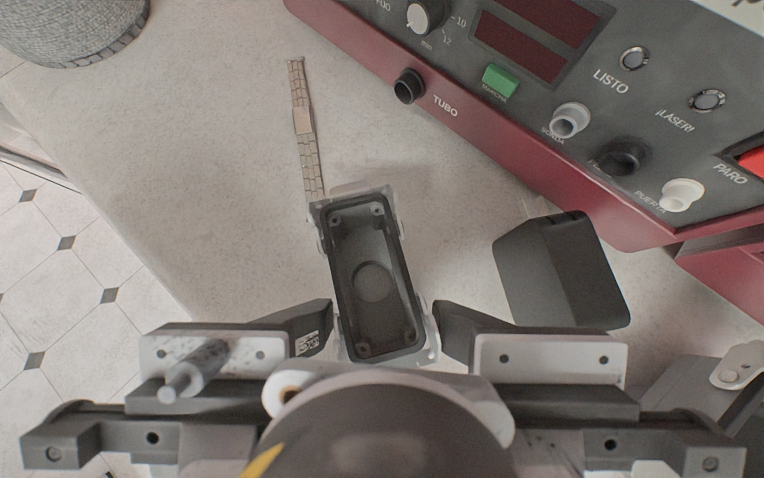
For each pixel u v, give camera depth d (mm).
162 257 215
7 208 1199
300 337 124
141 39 276
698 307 204
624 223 181
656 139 137
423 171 235
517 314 193
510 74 164
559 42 134
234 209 225
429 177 233
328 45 273
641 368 193
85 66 266
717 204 139
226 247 217
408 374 54
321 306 137
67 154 241
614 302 138
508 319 202
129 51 271
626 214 175
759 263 160
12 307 1084
